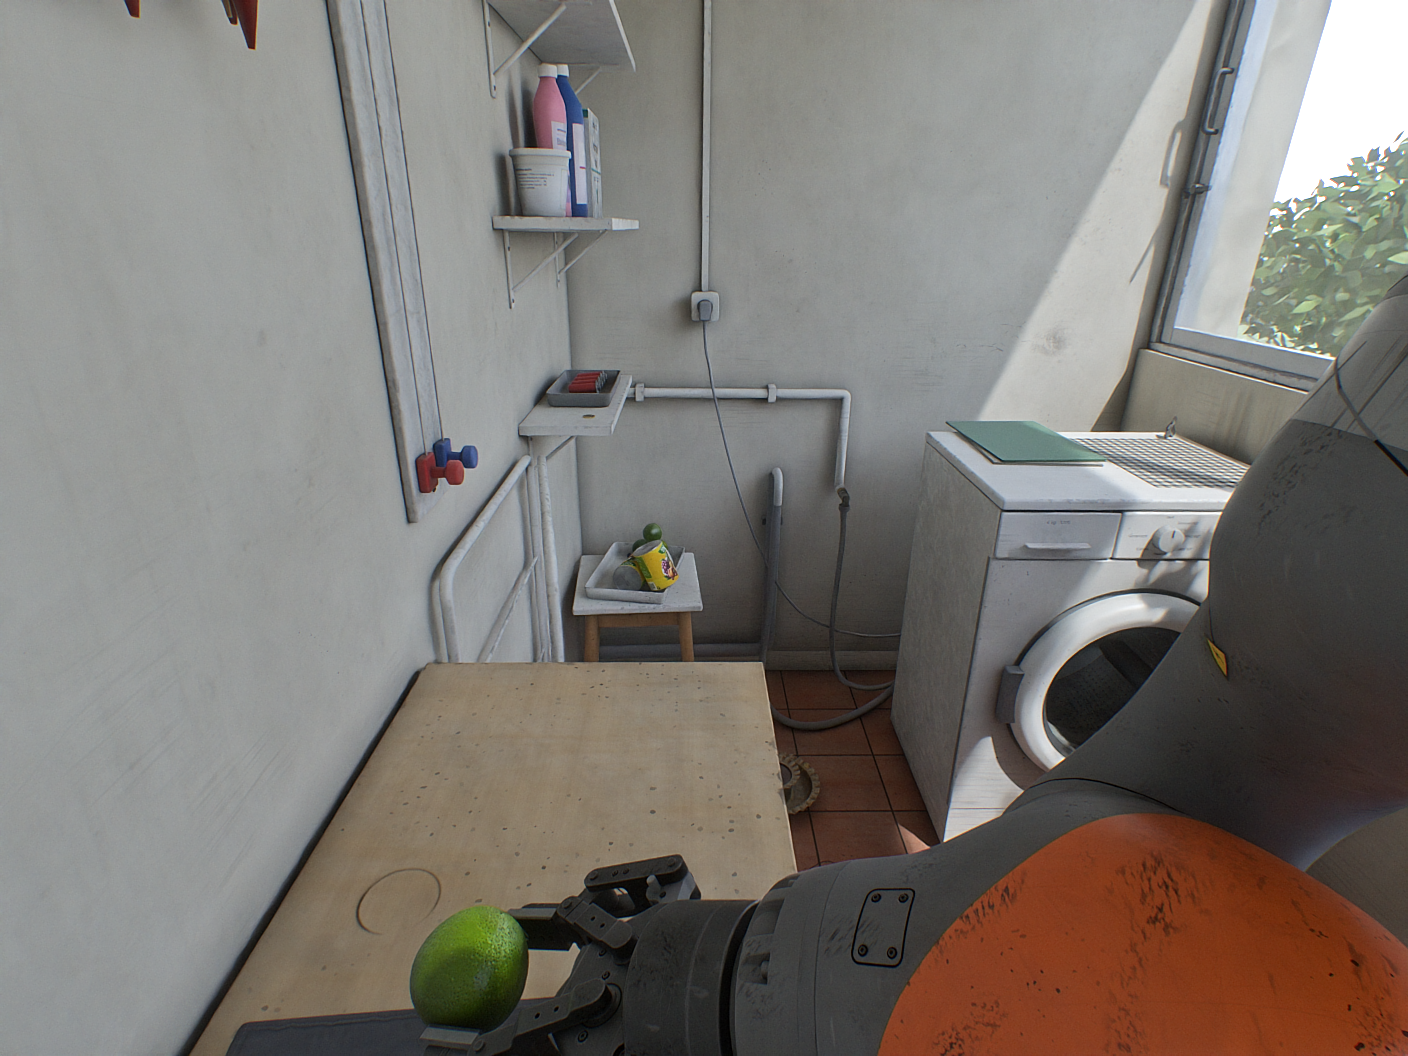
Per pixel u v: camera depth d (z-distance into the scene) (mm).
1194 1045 174
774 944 261
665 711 771
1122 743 289
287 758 579
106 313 400
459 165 1003
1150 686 280
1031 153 1777
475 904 551
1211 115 1729
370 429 725
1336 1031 166
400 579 801
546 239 1606
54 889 369
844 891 264
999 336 1939
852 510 2116
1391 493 155
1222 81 1703
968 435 1674
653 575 1756
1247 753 252
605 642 2265
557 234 1738
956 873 244
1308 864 271
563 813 636
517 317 1338
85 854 388
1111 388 1998
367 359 718
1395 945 187
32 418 355
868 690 2169
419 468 811
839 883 270
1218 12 1678
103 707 398
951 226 1835
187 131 464
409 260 794
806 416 2009
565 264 1849
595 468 2053
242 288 519
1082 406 2015
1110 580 1385
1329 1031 167
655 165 1769
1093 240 1854
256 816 538
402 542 806
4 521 341
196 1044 458
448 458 879
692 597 1799
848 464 2064
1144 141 1773
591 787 666
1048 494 1341
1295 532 174
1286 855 267
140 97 425
